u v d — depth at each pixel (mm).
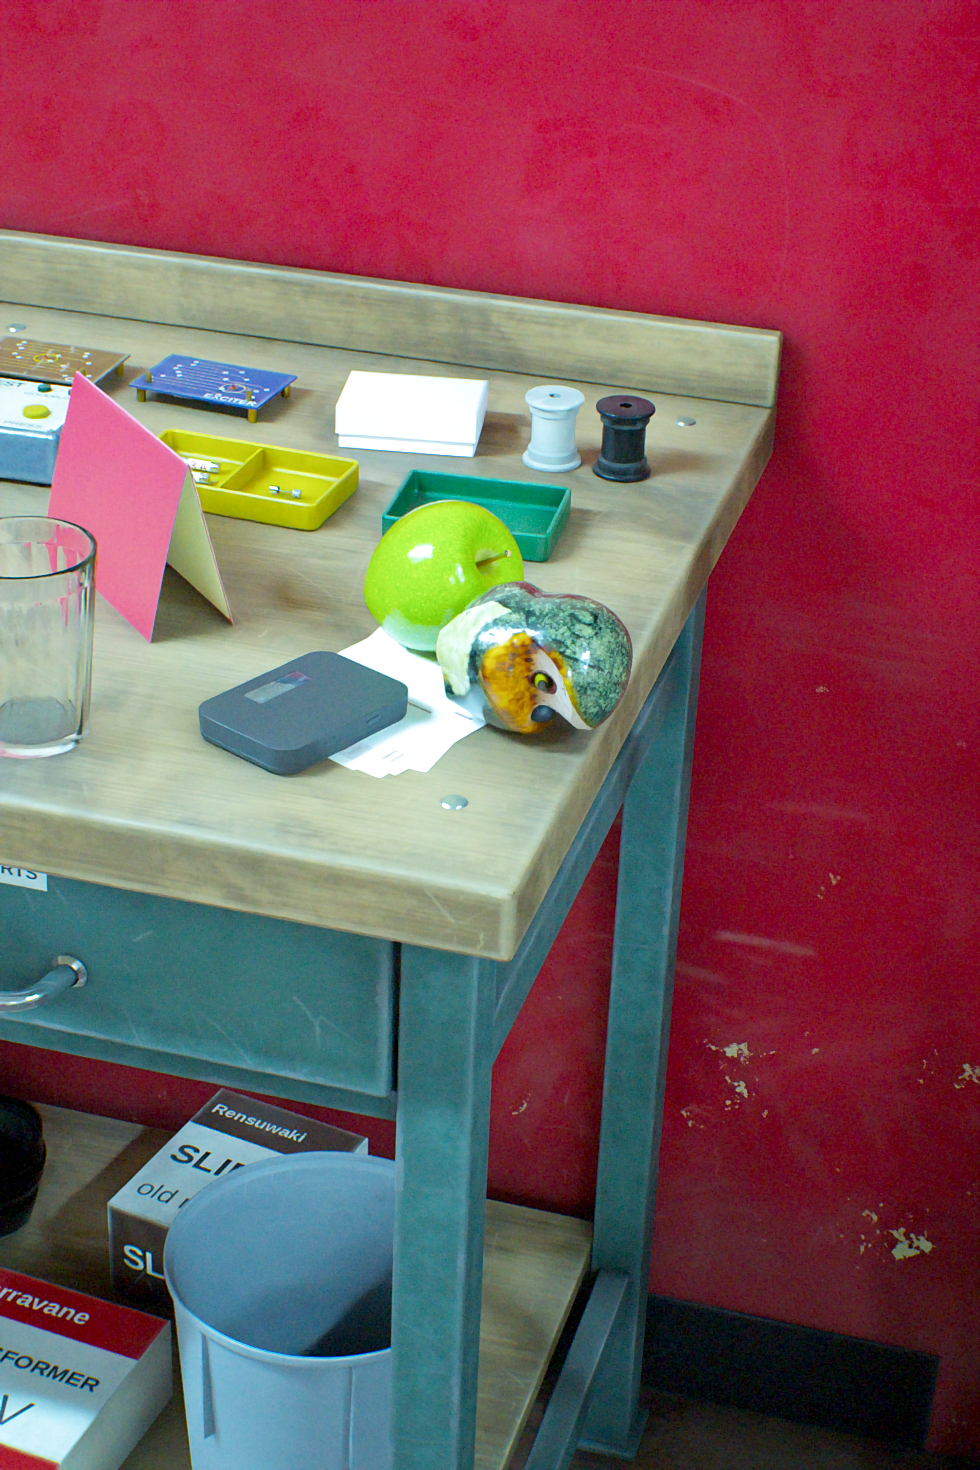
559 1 1667
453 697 1321
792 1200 2049
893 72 1628
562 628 1279
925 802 1855
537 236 1743
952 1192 2002
